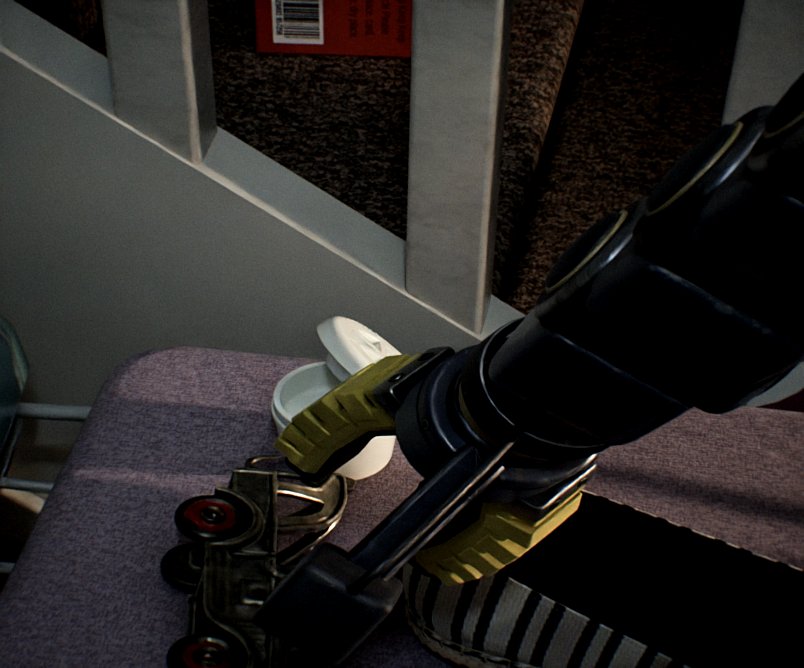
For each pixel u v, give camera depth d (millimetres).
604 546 770
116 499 826
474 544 618
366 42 1159
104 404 869
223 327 951
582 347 494
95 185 888
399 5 1137
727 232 414
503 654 737
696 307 450
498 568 619
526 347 507
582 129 1433
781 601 760
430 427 562
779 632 751
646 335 470
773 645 746
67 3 1133
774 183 391
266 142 1105
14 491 1072
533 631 716
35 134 869
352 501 826
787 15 761
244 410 866
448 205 867
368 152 1099
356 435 614
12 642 769
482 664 749
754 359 458
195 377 881
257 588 744
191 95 841
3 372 854
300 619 501
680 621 754
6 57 837
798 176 383
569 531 771
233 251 908
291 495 787
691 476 839
